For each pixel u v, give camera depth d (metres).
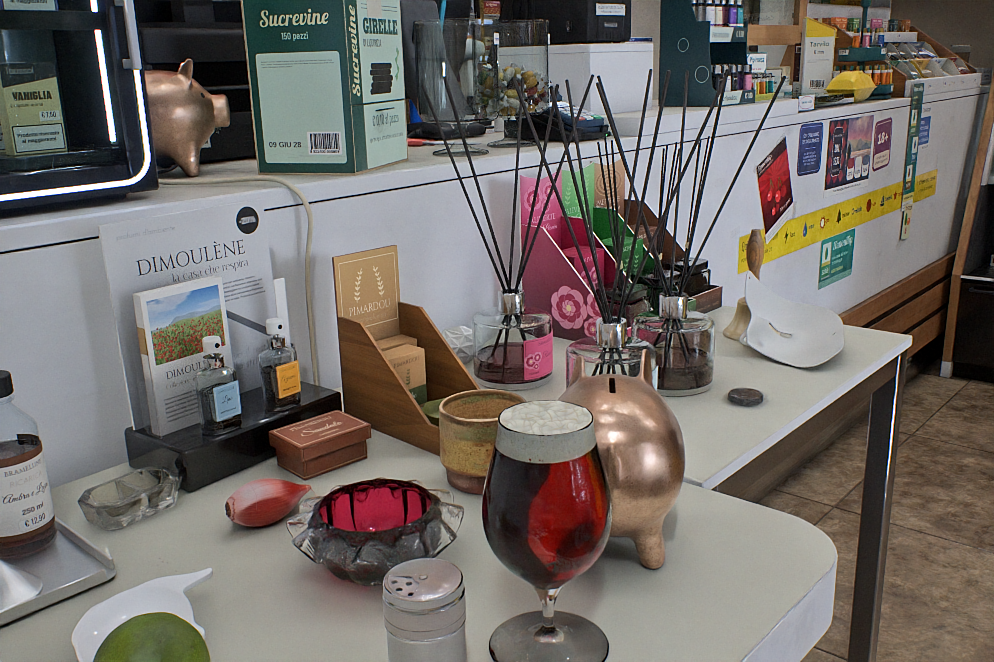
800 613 0.712
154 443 0.935
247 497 0.827
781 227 2.252
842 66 2.849
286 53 1.231
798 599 0.710
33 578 0.749
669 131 1.796
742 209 2.082
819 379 1.184
